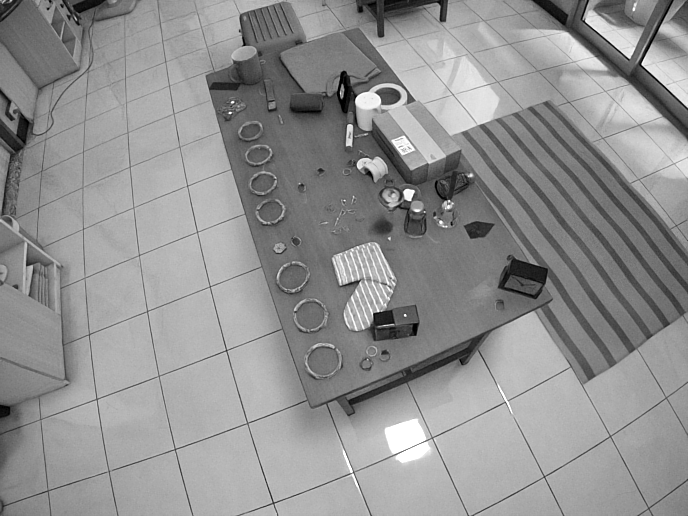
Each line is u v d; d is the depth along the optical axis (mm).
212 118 2217
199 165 2050
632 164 1905
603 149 1959
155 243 1836
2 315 1245
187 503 1300
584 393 1406
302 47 1277
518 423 1378
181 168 2050
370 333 824
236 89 1210
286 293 876
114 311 1679
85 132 2269
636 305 1547
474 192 974
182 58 2543
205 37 2646
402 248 912
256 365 1540
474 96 2179
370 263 869
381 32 2458
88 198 2004
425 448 1362
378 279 851
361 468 1343
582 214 1773
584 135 2000
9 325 1264
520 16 2573
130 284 1739
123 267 1784
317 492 1310
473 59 2341
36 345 1380
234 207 1905
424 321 829
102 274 1773
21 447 1395
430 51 2395
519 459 1318
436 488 1295
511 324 1558
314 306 858
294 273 898
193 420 1446
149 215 1917
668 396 1363
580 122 2056
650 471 1242
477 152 1975
